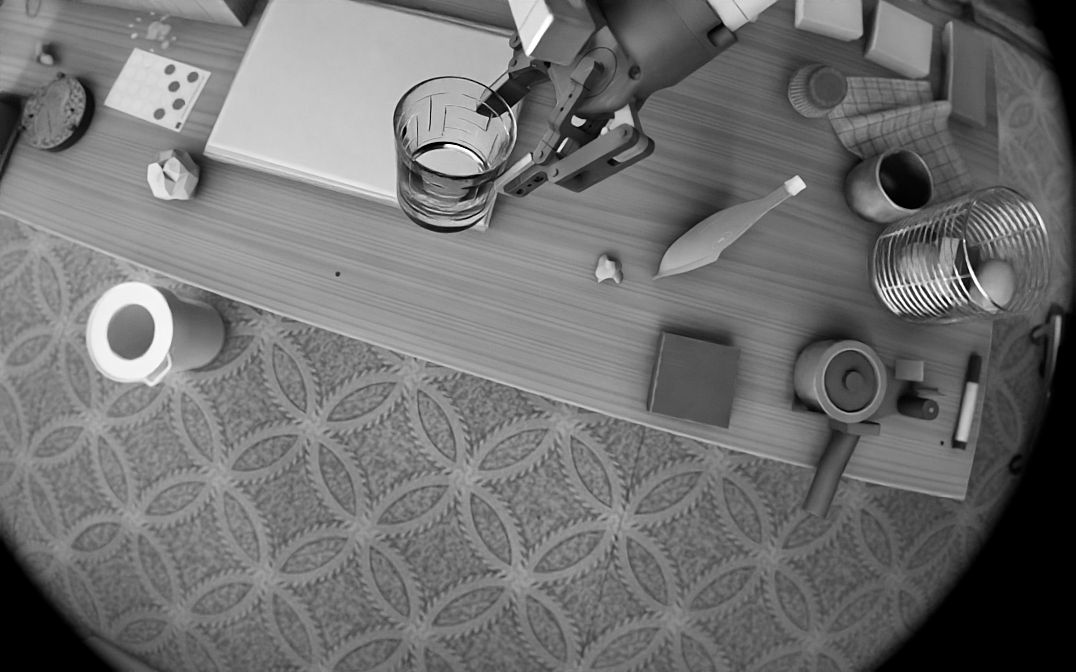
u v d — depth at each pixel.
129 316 1.323
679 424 0.615
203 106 0.715
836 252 0.659
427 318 0.646
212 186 0.687
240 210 0.679
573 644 1.293
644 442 1.413
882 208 0.607
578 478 1.394
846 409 0.568
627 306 0.647
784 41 0.730
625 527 1.362
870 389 0.571
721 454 1.402
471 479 1.396
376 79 0.686
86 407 1.439
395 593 1.328
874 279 0.641
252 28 0.742
